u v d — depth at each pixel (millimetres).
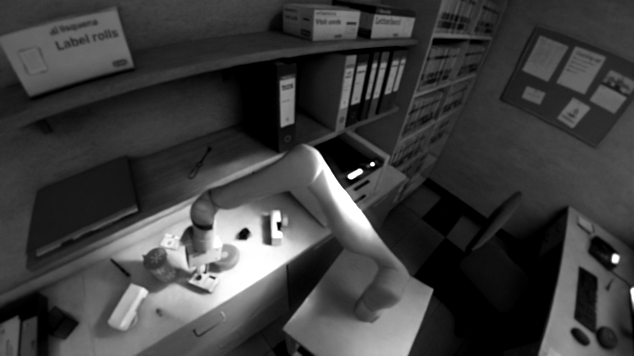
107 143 647
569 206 1495
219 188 589
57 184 567
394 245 2023
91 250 781
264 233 1021
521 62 1444
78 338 590
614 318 822
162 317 705
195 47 580
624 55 926
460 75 1530
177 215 987
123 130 663
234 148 825
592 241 1209
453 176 2332
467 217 2315
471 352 1342
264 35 726
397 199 2275
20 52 274
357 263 946
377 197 1237
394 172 1406
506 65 1546
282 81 649
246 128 931
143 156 758
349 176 984
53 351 536
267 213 1107
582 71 1149
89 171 623
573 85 1226
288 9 713
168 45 606
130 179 615
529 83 1458
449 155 2280
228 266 848
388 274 587
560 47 1201
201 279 798
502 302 1170
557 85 1310
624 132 1063
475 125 1948
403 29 893
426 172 2567
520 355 876
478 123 1918
